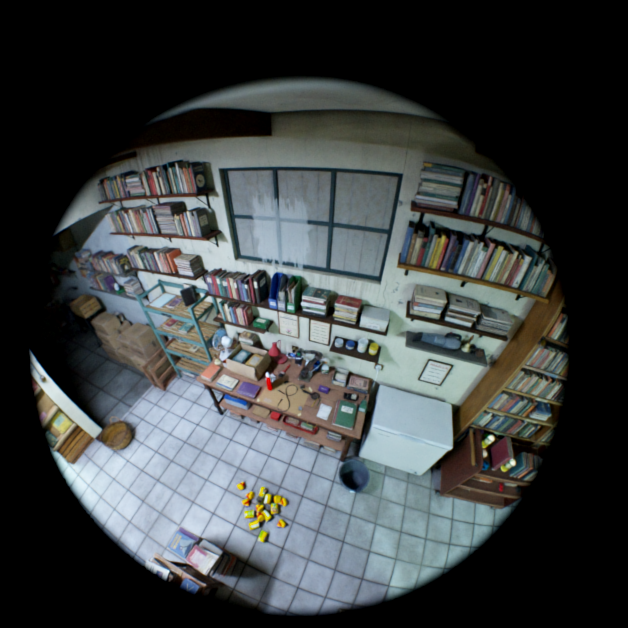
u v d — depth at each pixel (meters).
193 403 3.469
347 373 2.770
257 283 2.207
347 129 1.325
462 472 2.072
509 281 1.372
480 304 1.724
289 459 2.868
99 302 4.180
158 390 3.640
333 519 2.375
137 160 1.943
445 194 1.226
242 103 0.958
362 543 2.192
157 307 2.822
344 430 2.273
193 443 3.014
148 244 2.653
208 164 1.783
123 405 3.422
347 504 2.481
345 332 2.431
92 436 2.828
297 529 2.311
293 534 2.276
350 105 1.082
